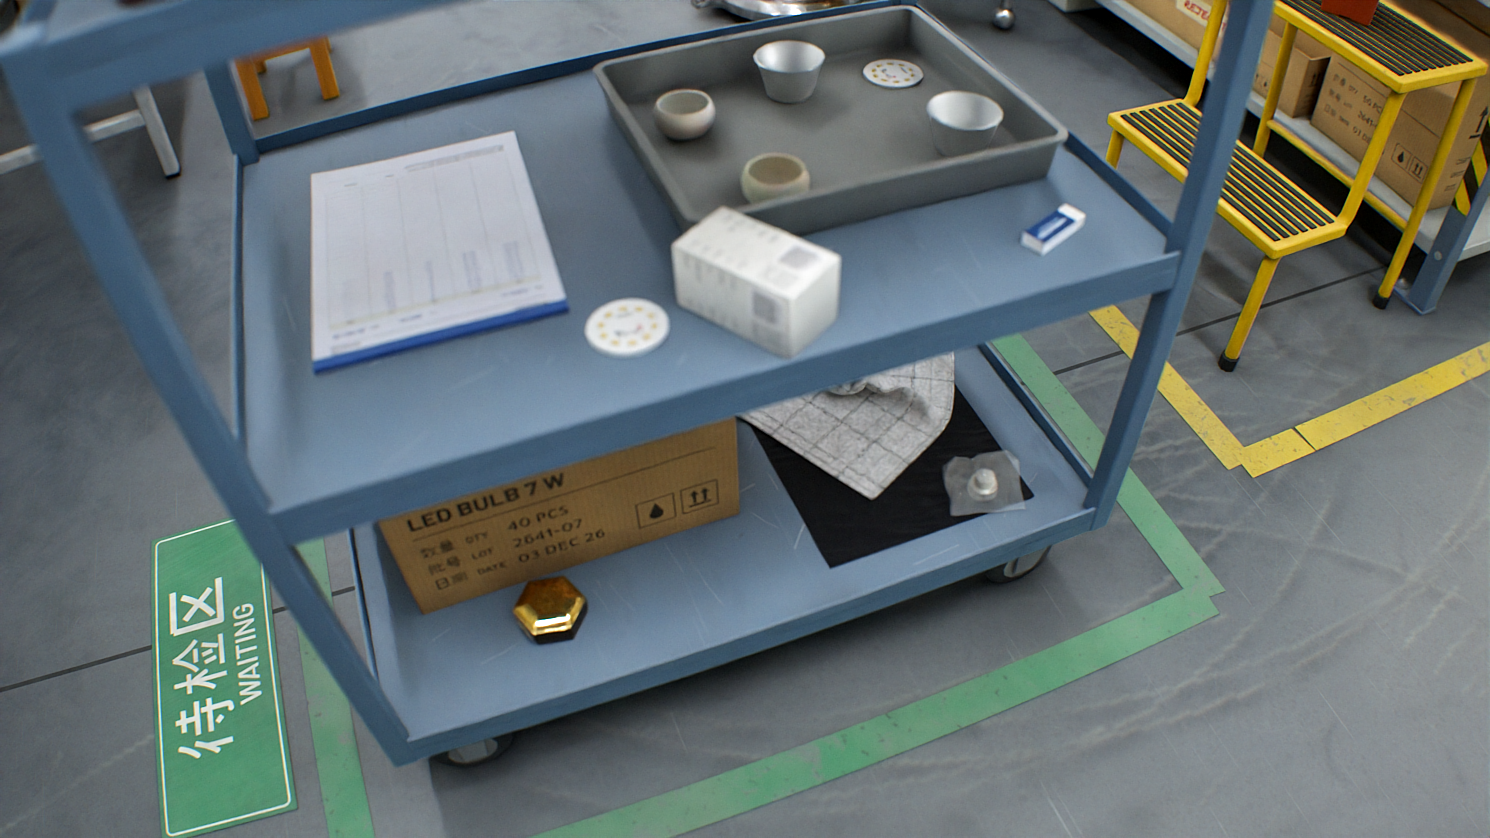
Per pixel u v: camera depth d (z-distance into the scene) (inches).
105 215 19.09
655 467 40.48
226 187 75.21
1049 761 41.94
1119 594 47.62
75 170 18.17
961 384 49.68
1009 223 35.49
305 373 31.32
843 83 42.29
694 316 32.49
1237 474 52.39
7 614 47.85
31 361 62.05
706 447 40.81
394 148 40.40
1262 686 43.62
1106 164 36.90
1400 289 62.50
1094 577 48.38
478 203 36.93
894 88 41.90
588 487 39.77
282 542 27.42
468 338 32.15
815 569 42.57
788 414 48.46
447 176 38.33
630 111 41.16
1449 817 38.04
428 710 38.37
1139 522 50.48
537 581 41.18
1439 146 52.45
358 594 41.32
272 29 18.08
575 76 43.82
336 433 29.48
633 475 40.30
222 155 78.73
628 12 92.50
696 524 44.09
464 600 41.78
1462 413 54.78
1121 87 81.22
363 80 85.98
